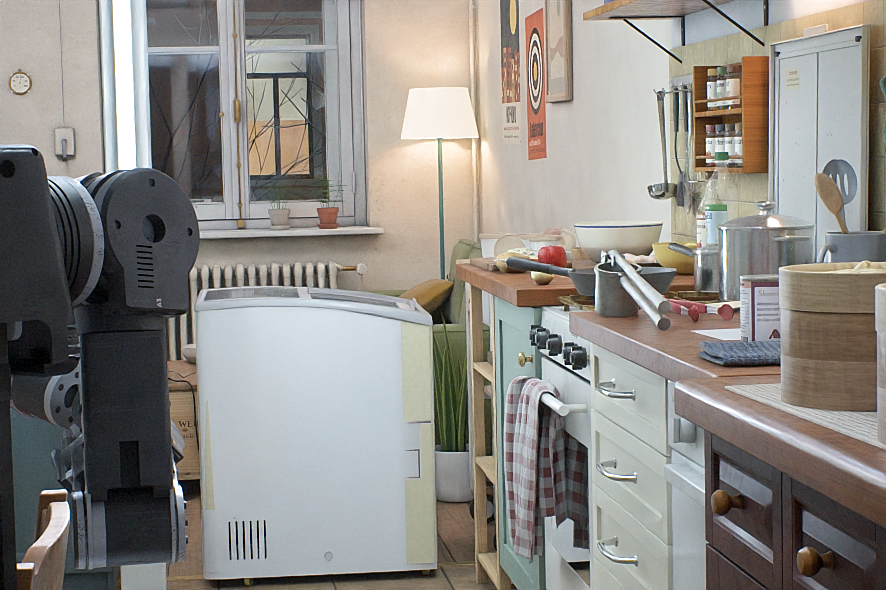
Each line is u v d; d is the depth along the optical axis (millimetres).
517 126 7803
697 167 4608
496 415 4717
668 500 2929
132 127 4839
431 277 9004
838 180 3710
